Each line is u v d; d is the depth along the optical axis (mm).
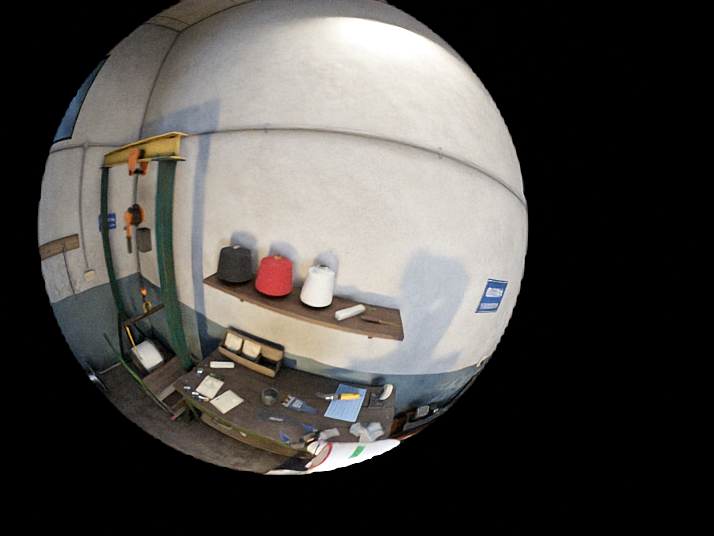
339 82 726
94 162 949
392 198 736
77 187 831
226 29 872
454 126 547
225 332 1204
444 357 665
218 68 942
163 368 1202
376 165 741
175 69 1092
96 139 892
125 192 1346
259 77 860
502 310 441
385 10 423
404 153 684
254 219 985
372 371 856
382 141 713
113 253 1296
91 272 1019
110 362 1031
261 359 1064
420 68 537
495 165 457
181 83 1073
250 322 1101
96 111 761
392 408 611
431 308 707
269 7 720
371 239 794
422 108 602
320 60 730
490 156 467
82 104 545
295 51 761
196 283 1225
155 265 1411
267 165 919
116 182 1229
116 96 893
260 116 894
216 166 1028
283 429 568
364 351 863
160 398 893
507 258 458
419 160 662
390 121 680
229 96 941
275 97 850
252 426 569
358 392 810
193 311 1299
